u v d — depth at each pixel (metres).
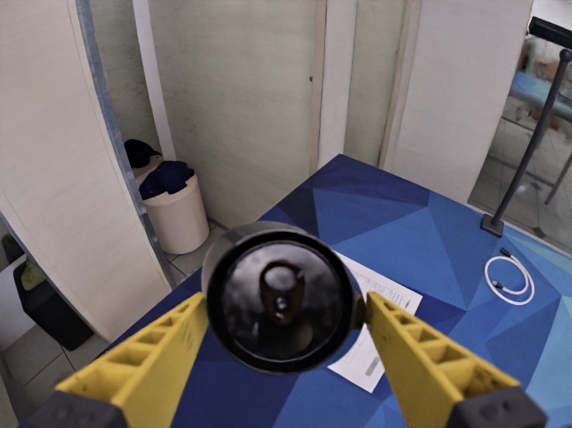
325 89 0.814
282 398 0.379
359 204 0.700
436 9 1.167
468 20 1.104
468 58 1.219
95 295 0.453
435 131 1.570
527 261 0.559
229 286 0.106
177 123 1.508
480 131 1.393
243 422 0.350
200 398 0.373
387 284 0.530
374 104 1.611
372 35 1.369
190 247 1.651
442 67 1.334
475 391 0.061
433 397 0.059
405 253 0.586
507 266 0.551
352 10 0.738
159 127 1.532
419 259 0.574
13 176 0.271
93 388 0.058
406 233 0.629
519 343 0.416
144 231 0.504
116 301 0.501
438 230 0.636
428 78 1.419
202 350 0.431
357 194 0.729
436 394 0.058
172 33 1.133
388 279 0.538
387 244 0.605
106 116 0.355
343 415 0.359
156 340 0.087
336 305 0.108
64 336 1.077
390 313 0.101
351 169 0.812
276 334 0.133
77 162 0.346
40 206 0.318
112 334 0.516
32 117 0.266
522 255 0.573
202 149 1.493
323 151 0.970
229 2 0.877
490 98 1.260
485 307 0.480
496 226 0.630
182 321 0.094
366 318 0.125
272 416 0.359
